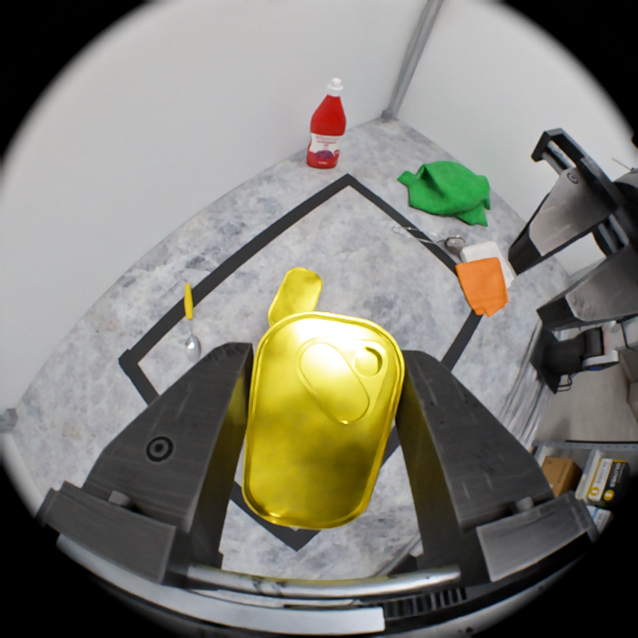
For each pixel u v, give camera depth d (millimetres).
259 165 498
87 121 163
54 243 230
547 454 999
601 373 1404
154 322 386
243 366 85
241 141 404
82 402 314
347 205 520
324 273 460
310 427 93
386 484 356
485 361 452
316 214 501
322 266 464
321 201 514
